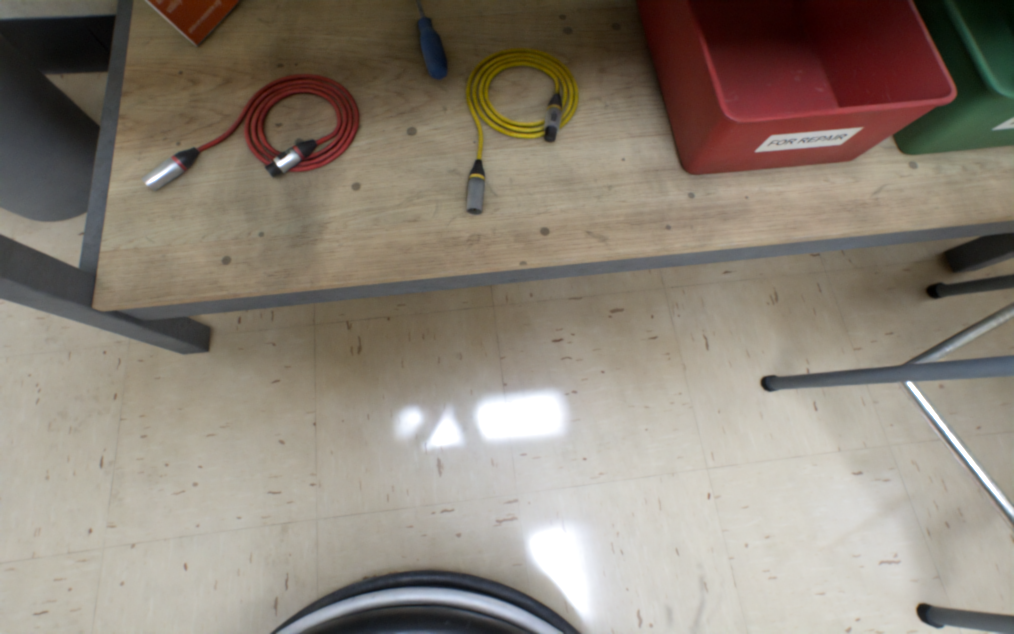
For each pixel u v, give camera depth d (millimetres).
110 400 728
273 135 596
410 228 562
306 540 677
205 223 556
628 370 767
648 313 798
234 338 763
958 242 858
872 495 720
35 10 800
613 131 614
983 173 611
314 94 617
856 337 797
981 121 549
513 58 638
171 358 750
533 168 593
